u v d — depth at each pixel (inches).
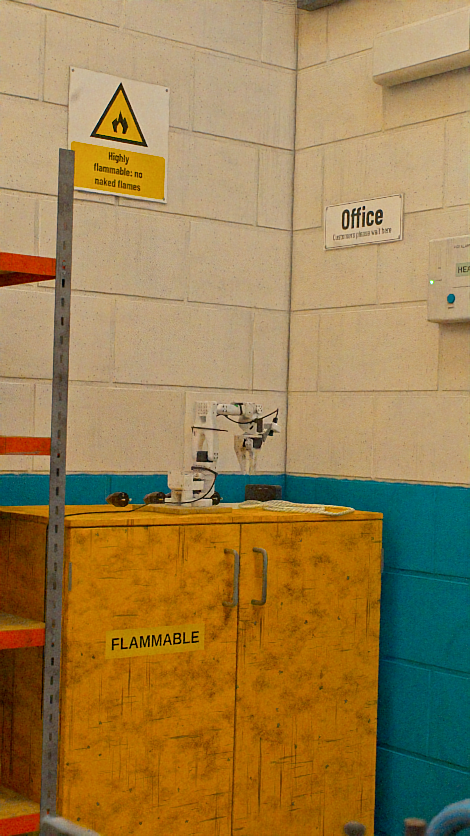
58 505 105.92
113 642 112.07
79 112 130.45
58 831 35.98
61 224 105.67
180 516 117.17
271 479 146.29
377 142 137.09
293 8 147.11
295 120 147.74
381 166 136.52
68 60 129.80
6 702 117.15
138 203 135.07
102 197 132.41
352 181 139.90
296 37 147.63
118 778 112.62
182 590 116.37
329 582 126.89
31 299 127.75
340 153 141.51
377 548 130.68
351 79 140.41
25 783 114.16
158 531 114.72
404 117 134.03
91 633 110.75
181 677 116.46
